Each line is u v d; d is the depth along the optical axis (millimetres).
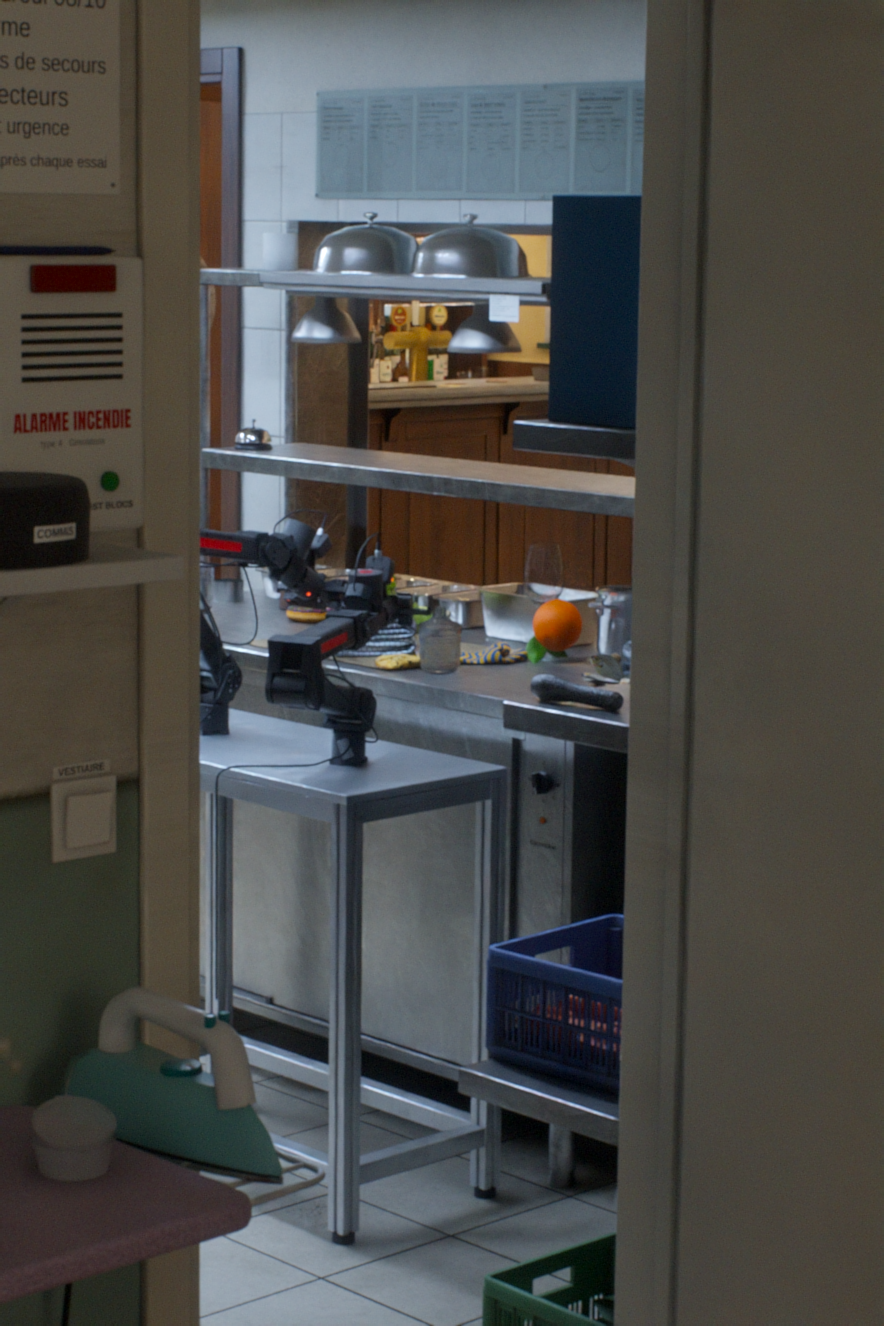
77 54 2740
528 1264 4314
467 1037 5257
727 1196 3530
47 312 2685
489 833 4966
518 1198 5087
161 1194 2547
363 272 5909
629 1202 3729
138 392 2771
